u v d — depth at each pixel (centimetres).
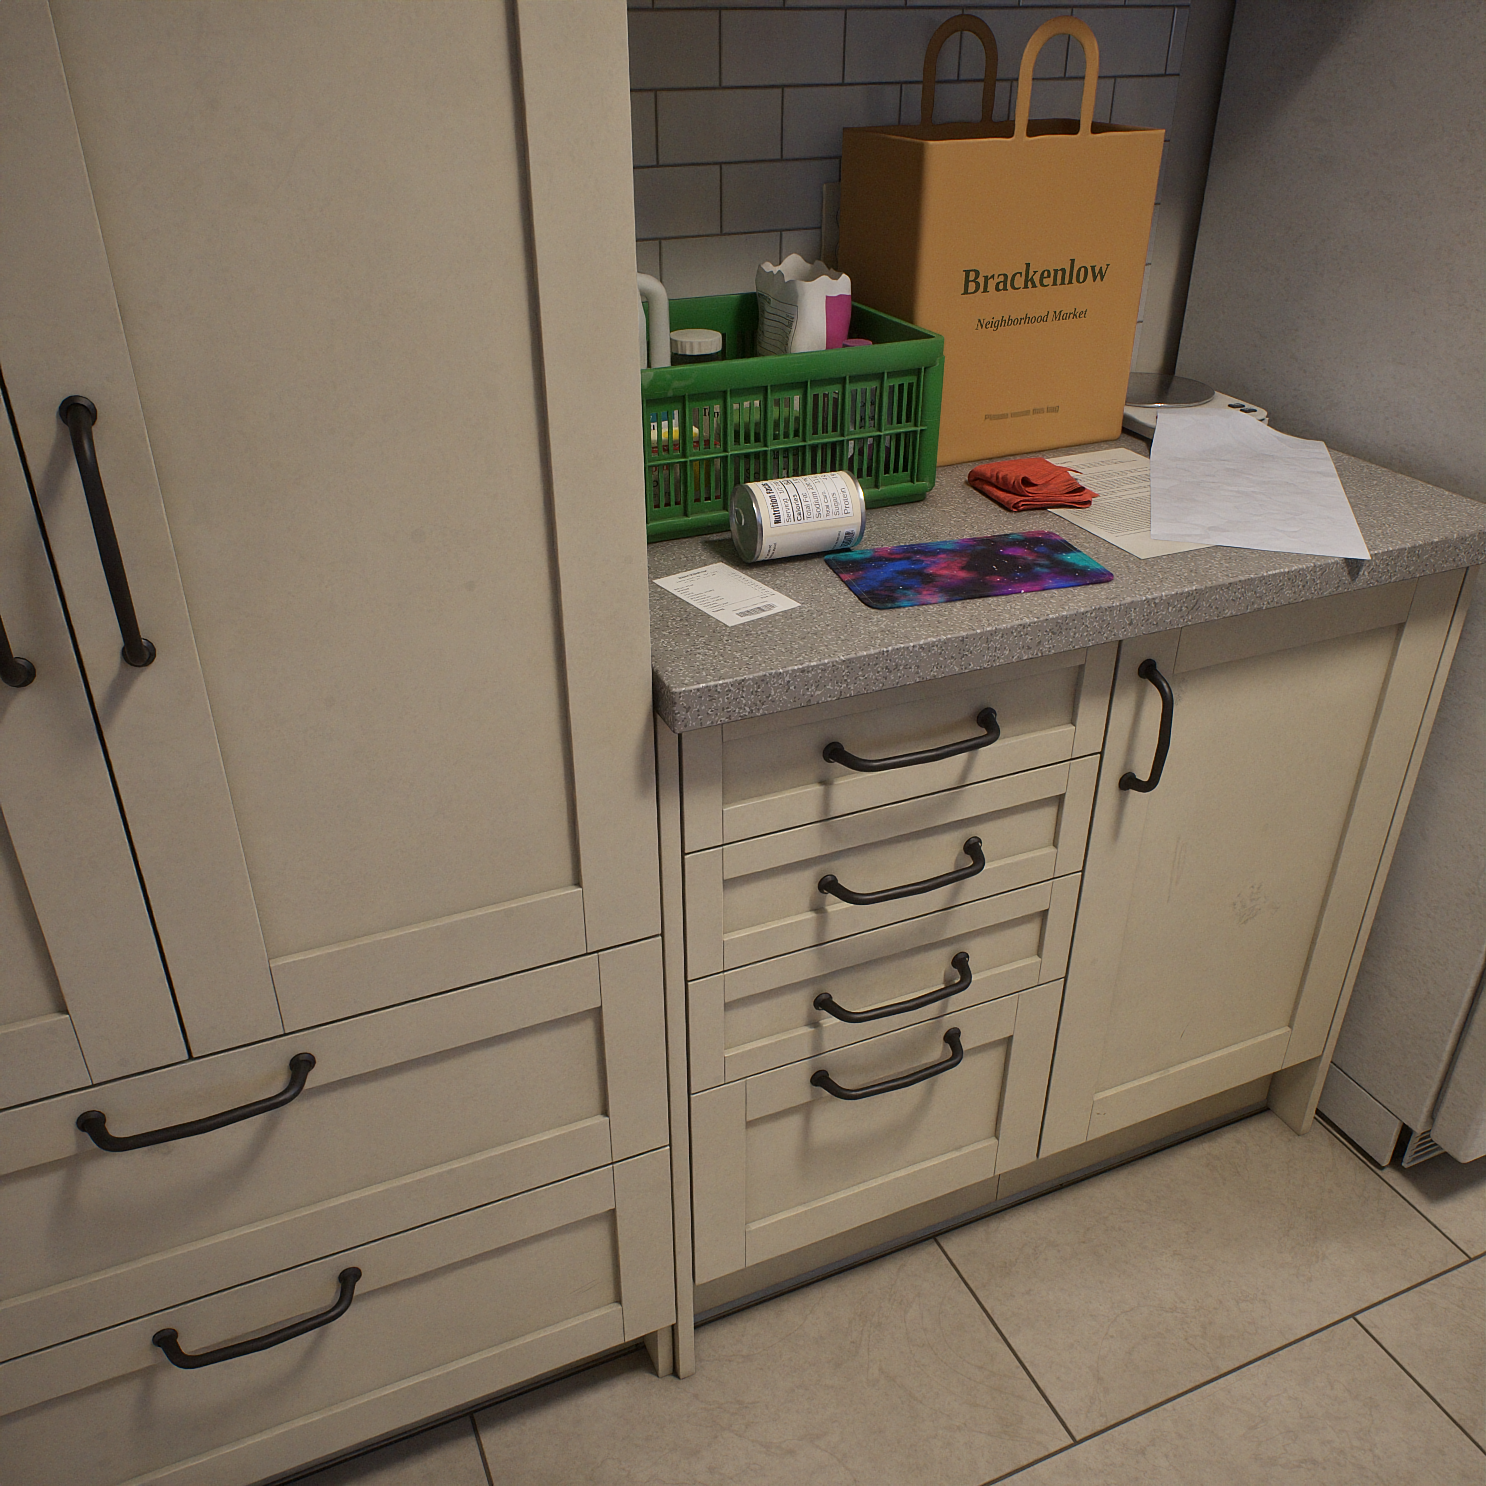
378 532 90.4
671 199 147.1
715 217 150.1
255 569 88.2
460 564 93.9
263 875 99.0
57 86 71.1
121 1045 99.9
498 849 106.4
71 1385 113.3
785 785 116.5
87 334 77.1
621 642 101.2
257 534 87.1
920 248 136.2
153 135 74.5
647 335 148.0
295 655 92.0
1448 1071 163.6
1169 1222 169.2
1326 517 134.5
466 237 83.8
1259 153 160.3
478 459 90.8
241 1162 110.6
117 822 91.6
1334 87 148.8
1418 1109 167.8
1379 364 150.7
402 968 107.1
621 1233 133.0
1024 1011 144.1
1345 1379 149.9
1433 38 136.6
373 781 99.0
